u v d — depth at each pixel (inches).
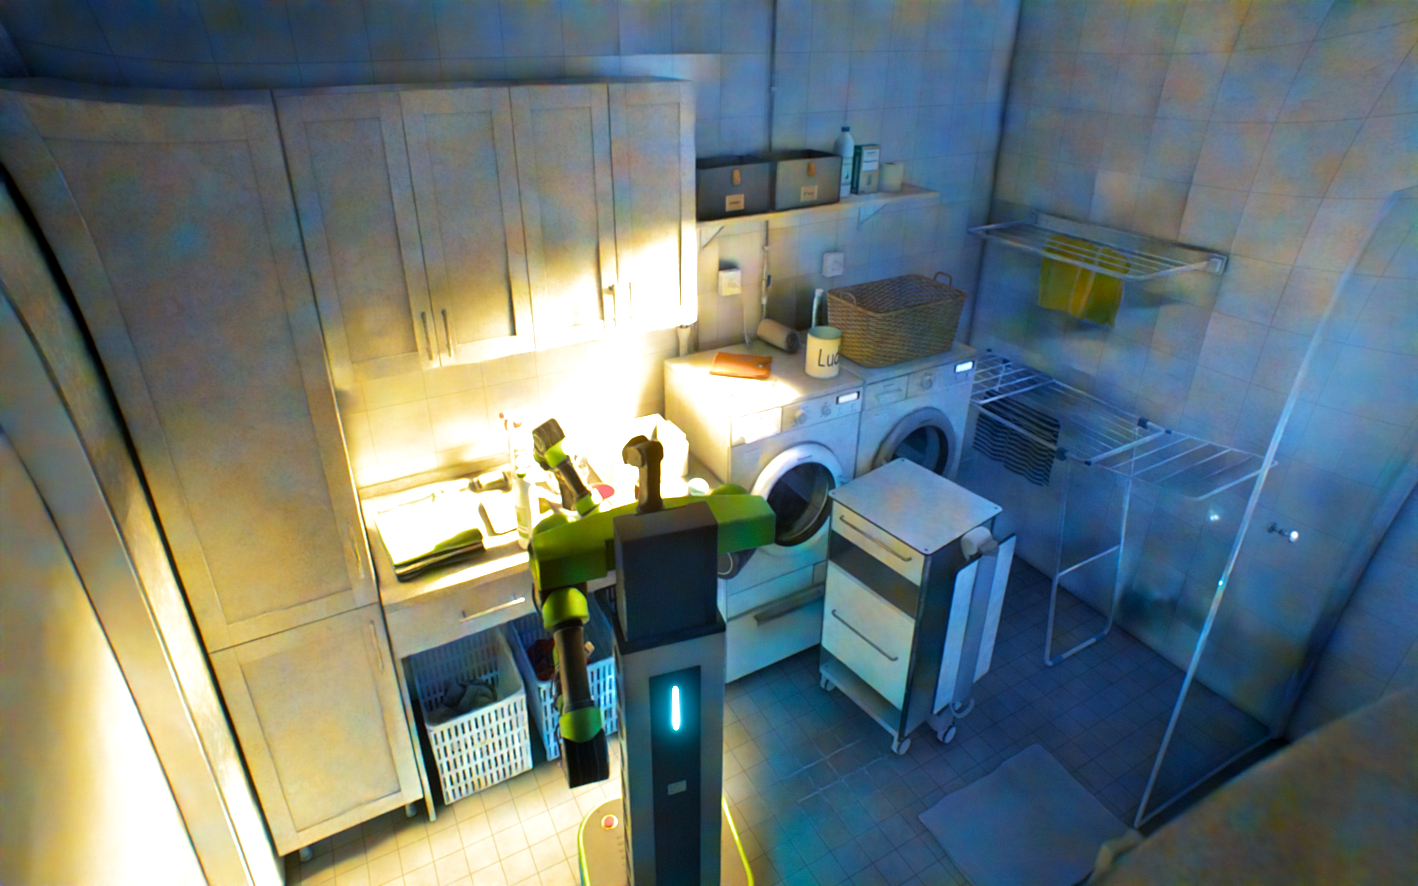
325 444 76.01
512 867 96.24
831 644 116.27
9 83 62.47
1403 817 14.55
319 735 88.16
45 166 58.79
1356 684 105.41
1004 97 134.33
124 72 76.54
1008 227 139.88
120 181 60.93
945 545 96.34
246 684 81.31
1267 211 101.91
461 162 82.69
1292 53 97.71
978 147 135.68
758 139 113.56
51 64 74.70
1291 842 13.80
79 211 60.47
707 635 65.54
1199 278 111.02
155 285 64.41
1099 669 125.90
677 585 63.20
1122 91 115.76
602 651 119.04
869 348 113.08
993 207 142.01
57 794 53.02
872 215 125.61
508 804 104.21
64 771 54.05
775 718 117.09
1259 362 106.07
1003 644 131.27
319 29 82.37
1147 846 13.51
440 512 95.85
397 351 86.78
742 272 120.88
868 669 110.54
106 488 60.05
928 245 138.57
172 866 69.12
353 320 83.27
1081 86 121.54
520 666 116.72
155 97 67.77
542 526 67.41
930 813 102.26
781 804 104.16
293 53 82.03
